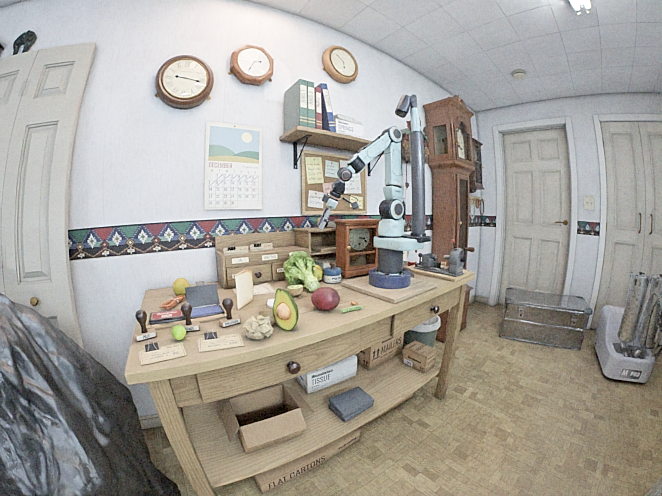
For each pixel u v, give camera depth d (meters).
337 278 1.045
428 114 1.769
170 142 0.927
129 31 0.715
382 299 0.830
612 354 0.807
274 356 0.574
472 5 0.848
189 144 0.972
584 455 0.449
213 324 0.646
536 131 1.870
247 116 1.091
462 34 1.135
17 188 0.508
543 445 0.637
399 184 0.902
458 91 1.959
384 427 1.041
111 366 0.848
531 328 1.547
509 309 1.688
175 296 0.821
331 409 0.974
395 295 0.820
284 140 1.191
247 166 1.117
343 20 1.185
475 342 1.741
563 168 1.692
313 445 0.782
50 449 0.197
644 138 0.805
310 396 1.082
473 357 1.540
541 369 1.188
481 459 0.712
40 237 0.569
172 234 0.979
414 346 1.297
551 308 1.419
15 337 0.248
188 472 0.473
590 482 0.304
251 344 0.547
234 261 0.981
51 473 0.169
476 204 2.296
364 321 0.696
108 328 0.845
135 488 0.343
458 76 1.688
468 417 0.993
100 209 0.802
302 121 1.048
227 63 0.997
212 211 1.062
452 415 1.037
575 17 0.546
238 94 1.052
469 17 0.956
